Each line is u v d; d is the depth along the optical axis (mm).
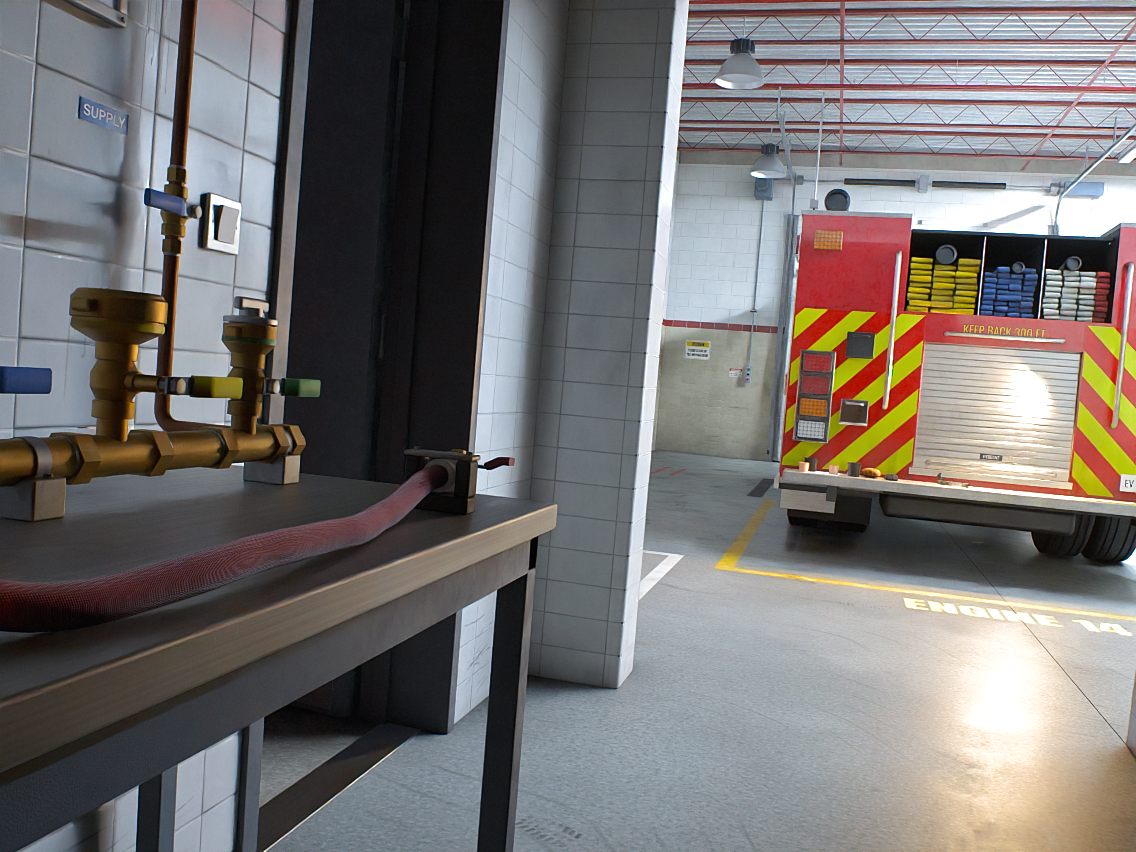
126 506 987
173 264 1388
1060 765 2857
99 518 906
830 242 6181
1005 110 12626
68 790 505
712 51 11473
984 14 9532
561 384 3295
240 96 1581
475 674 2956
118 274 1352
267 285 1708
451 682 2729
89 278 1300
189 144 1471
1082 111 12366
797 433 6259
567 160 3269
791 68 11829
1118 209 14099
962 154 13804
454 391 2702
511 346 3000
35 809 483
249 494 1146
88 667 488
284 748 2539
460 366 2695
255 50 1607
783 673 3615
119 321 940
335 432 2761
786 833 2277
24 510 856
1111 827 2436
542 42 3018
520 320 3062
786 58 11422
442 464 1133
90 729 489
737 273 15592
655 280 3244
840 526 7613
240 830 1765
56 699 464
